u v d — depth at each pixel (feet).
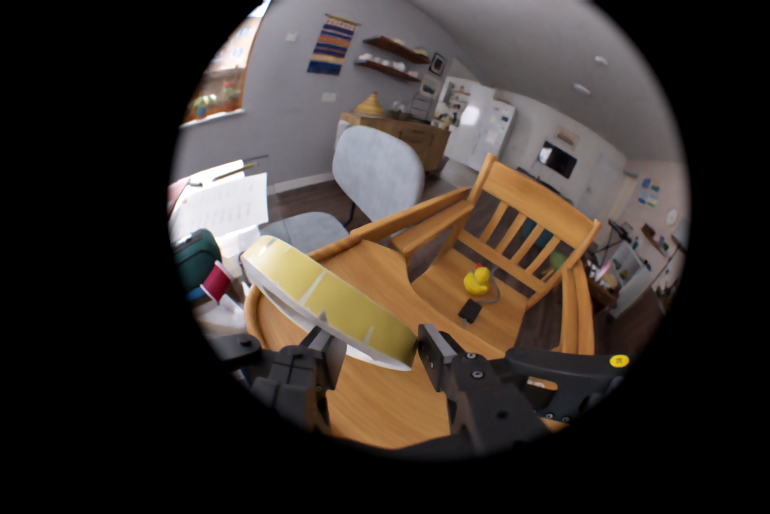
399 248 0.839
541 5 1.325
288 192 4.249
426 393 0.256
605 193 8.174
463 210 1.380
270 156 3.311
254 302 0.253
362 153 1.749
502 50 5.211
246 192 0.674
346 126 4.167
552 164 10.752
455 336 0.454
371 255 0.664
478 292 1.274
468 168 13.340
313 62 2.724
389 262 0.665
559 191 11.145
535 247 6.036
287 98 2.839
